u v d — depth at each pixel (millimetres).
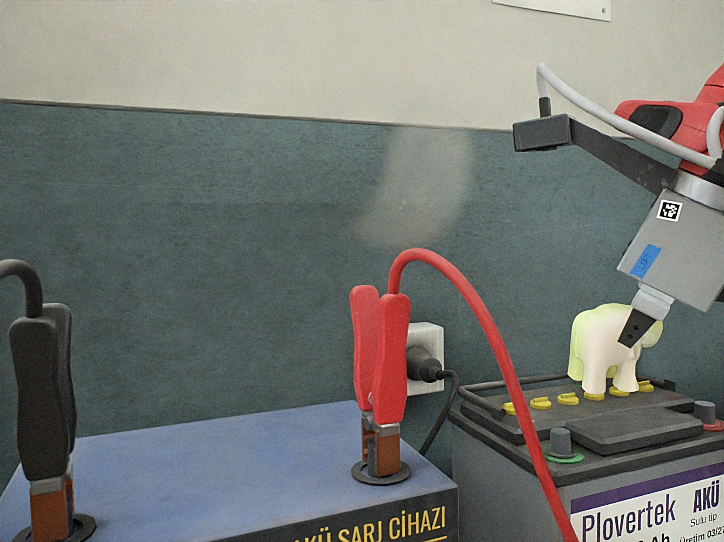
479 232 753
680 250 372
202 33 606
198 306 620
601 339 415
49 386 263
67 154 564
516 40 757
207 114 615
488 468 538
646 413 536
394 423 344
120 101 579
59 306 305
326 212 670
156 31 588
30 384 260
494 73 747
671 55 866
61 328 304
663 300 384
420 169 714
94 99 570
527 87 768
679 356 910
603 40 814
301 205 658
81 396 581
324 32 656
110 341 589
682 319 908
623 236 850
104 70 572
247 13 622
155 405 609
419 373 633
